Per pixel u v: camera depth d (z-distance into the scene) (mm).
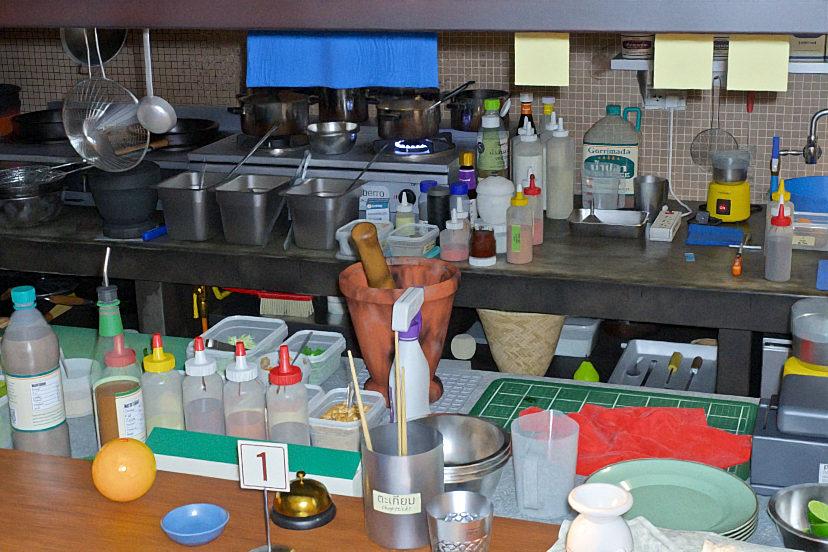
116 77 4406
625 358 3560
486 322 3392
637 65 3563
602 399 2069
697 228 3490
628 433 1916
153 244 3537
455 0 1262
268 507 1623
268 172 3650
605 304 3112
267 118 3698
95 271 3588
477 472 1650
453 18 1268
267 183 3634
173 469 1769
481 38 3936
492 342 3421
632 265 3217
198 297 3662
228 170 3692
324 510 1575
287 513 1564
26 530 1581
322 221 3389
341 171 3573
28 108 4564
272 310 3572
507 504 1730
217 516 1573
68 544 1543
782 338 3084
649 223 3612
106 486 1608
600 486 1365
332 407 1977
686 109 3791
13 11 1435
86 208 3972
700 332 3833
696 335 3809
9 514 1623
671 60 1648
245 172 3675
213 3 1351
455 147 3659
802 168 3729
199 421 1859
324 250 3430
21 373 1803
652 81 3800
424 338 2014
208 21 1359
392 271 2135
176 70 4321
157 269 3517
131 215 3554
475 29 1264
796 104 3682
